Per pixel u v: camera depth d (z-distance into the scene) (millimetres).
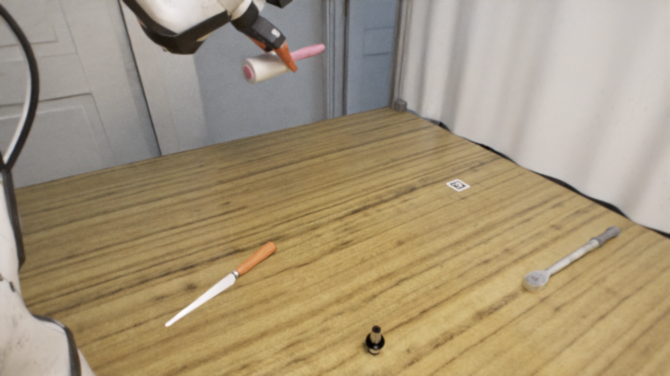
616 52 833
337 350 591
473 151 1176
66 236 822
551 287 703
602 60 863
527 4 972
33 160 1178
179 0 514
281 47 719
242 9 652
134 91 1261
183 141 1373
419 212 902
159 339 606
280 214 894
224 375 555
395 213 899
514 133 1107
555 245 803
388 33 2305
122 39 1173
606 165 911
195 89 1304
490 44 1091
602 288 701
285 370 563
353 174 1053
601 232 841
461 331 621
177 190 980
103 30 1102
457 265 751
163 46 545
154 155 1399
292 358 579
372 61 2364
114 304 665
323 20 2160
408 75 1427
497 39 1070
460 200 946
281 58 778
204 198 949
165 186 996
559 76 941
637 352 588
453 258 768
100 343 599
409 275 728
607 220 878
